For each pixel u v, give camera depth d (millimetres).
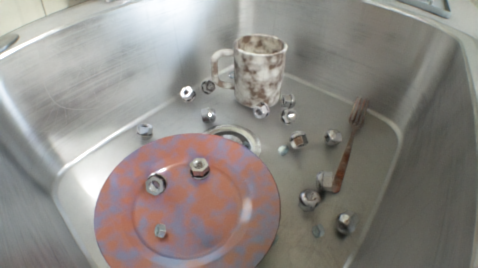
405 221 150
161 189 258
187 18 368
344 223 227
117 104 335
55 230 189
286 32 431
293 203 269
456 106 161
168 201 265
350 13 339
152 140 343
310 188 284
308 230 244
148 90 369
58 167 290
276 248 231
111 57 300
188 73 419
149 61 349
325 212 259
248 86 367
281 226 249
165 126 365
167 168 297
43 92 245
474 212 73
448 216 94
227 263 206
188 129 360
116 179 270
